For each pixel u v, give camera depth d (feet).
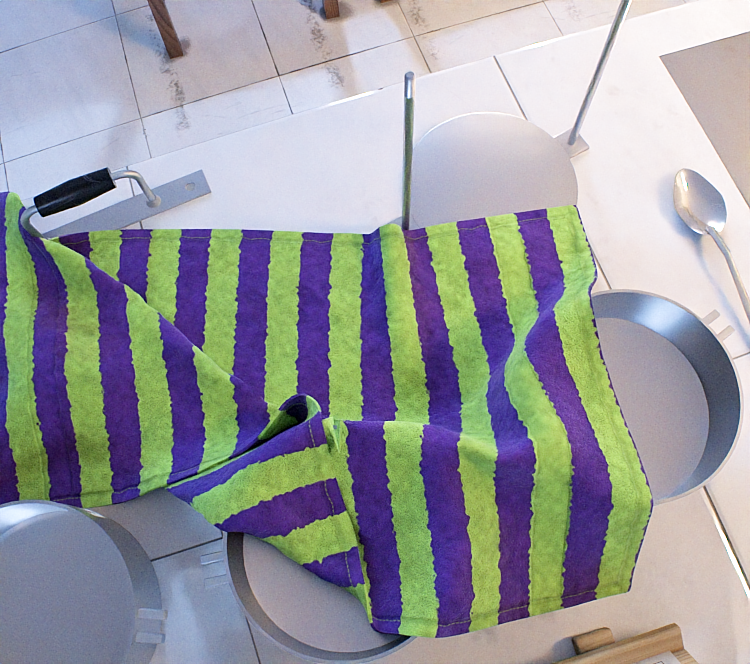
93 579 1.549
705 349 1.582
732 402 1.510
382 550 1.455
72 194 1.684
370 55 5.692
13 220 1.832
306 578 1.541
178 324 1.767
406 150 1.479
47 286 1.797
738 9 2.060
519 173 1.874
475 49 5.686
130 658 1.359
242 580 1.481
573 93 1.970
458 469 1.432
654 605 1.526
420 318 1.744
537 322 1.570
